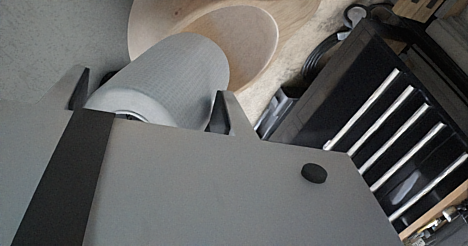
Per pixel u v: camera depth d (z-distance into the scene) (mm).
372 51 1689
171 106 150
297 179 95
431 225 1553
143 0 256
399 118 1600
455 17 1951
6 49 287
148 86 151
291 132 2066
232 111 162
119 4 303
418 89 1541
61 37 302
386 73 1640
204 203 79
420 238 1822
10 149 78
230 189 85
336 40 2026
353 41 1763
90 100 153
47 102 134
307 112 1981
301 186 93
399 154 1602
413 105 1550
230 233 74
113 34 322
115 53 338
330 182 97
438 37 1898
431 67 1714
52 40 300
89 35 313
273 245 74
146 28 250
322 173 96
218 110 169
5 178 71
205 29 335
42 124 89
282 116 2211
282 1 263
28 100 334
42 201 63
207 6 240
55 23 290
